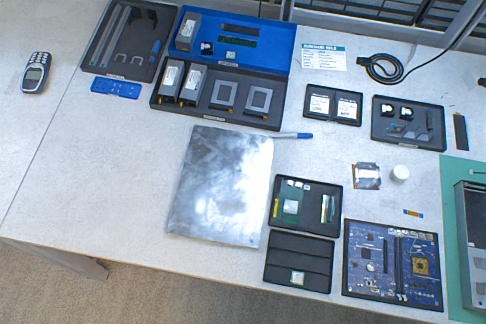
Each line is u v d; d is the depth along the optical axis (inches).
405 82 48.46
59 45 48.77
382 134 44.73
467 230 39.88
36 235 37.92
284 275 37.09
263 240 38.66
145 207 39.68
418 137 44.67
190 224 38.31
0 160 41.35
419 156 43.75
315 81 47.93
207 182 40.41
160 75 46.43
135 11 50.43
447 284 37.39
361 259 37.84
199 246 38.11
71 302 65.16
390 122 45.52
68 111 44.46
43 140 42.64
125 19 50.94
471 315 36.20
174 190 40.65
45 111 44.33
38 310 64.39
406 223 40.10
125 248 37.72
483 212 40.86
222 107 44.74
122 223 38.82
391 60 49.60
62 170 41.13
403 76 48.88
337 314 66.09
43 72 45.49
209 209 39.09
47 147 42.28
